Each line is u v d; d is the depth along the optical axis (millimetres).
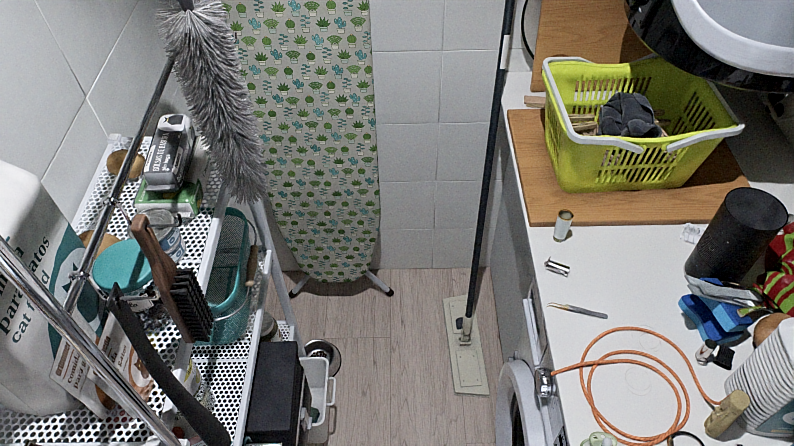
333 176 1706
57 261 714
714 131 1102
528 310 1336
